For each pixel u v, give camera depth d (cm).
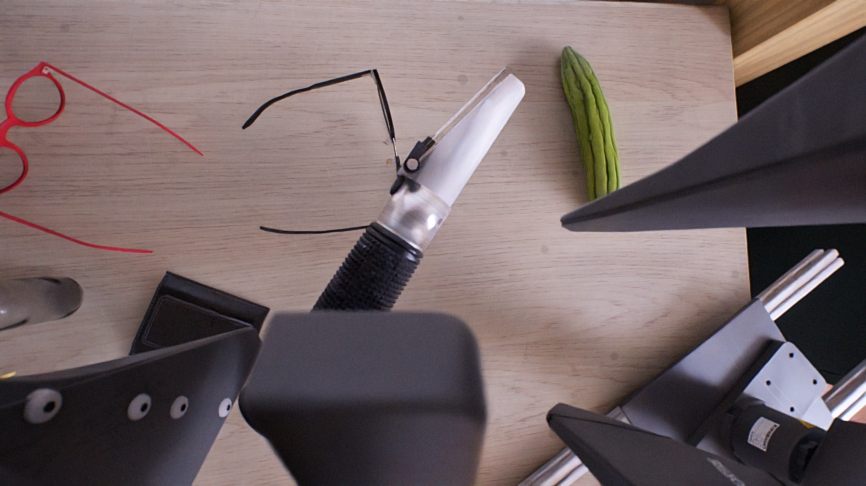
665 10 40.4
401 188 14.1
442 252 36.5
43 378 7.1
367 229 14.1
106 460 8.1
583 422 9.0
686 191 6.1
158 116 33.6
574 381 37.8
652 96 39.9
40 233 32.1
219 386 12.1
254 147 34.6
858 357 47.2
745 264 40.7
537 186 37.9
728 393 37.0
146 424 9.2
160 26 33.9
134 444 8.8
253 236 34.3
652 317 39.1
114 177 33.0
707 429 35.8
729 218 7.6
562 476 35.5
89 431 7.7
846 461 25.4
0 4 32.3
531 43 38.4
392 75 36.4
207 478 33.2
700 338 39.7
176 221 33.5
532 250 37.7
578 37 39.0
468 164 14.1
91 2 33.2
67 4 33.0
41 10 32.7
